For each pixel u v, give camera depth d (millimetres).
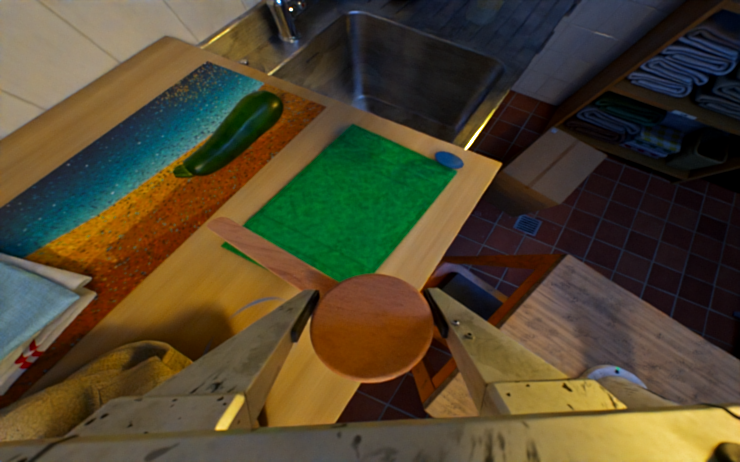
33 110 311
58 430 177
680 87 1074
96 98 329
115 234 273
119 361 225
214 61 362
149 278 262
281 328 72
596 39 1214
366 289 94
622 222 1410
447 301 94
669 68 1022
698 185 1525
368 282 97
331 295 92
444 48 558
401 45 595
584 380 51
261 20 471
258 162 313
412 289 95
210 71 354
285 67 501
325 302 90
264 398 56
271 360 60
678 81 1047
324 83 635
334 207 297
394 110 813
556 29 1241
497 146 1524
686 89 1097
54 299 230
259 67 474
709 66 960
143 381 192
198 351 244
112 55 341
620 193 1472
